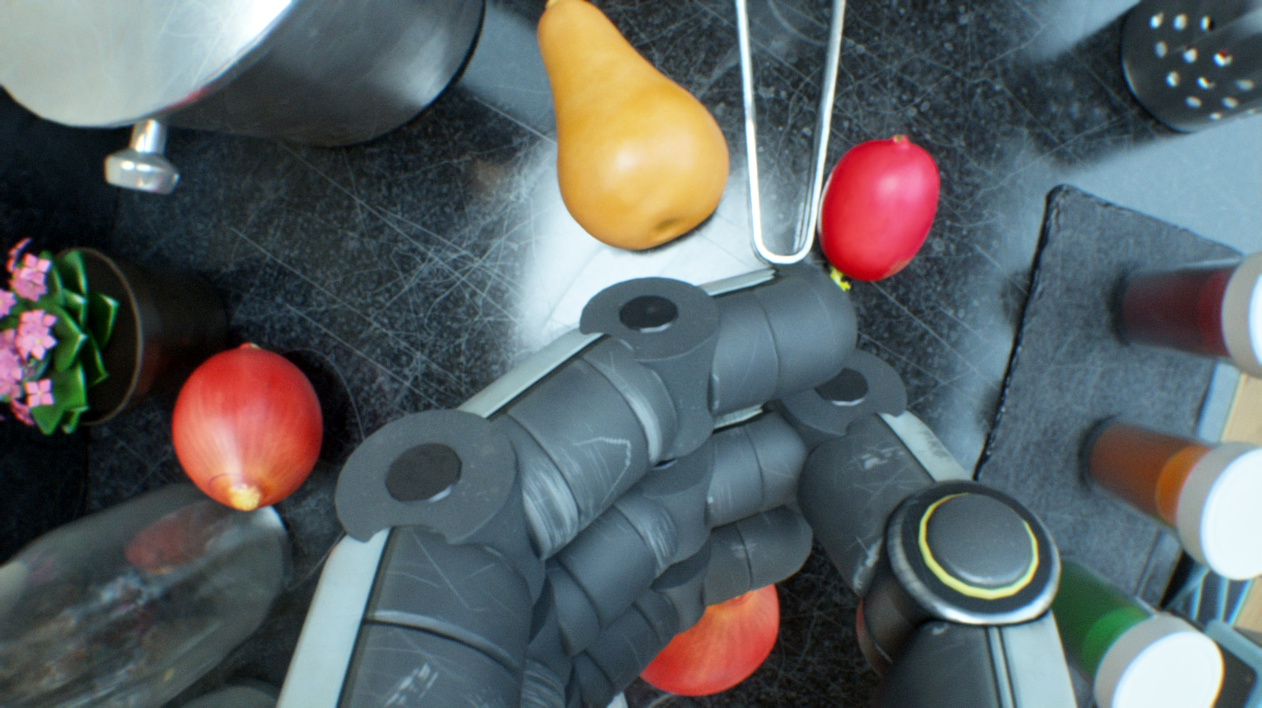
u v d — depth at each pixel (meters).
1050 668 0.084
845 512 0.115
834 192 0.255
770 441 0.126
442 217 0.314
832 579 0.316
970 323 0.292
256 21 0.161
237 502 0.268
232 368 0.277
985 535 0.096
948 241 0.288
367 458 0.085
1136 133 0.268
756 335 0.103
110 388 0.273
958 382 0.296
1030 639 0.086
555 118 0.272
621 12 0.290
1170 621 0.205
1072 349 0.281
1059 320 0.280
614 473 0.093
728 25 0.286
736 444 0.125
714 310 0.103
